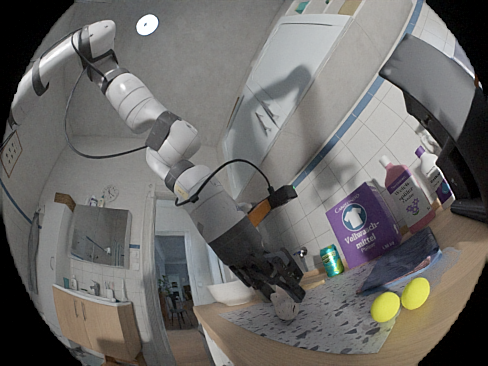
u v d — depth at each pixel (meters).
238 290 0.453
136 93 0.170
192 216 0.205
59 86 0.640
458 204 0.074
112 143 1.909
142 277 1.097
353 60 0.410
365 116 0.554
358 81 0.497
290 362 0.061
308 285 0.373
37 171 0.575
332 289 0.260
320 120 0.659
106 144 1.834
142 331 0.702
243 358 0.083
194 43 1.398
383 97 0.451
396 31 0.224
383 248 0.307
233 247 0.187
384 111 0.460
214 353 0.383
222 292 0.451
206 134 2.677
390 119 0.439
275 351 0.089
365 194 0.394
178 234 3.151
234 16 1.200
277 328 0.154
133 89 0.166
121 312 0.580
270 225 1.199
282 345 0.099
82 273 0.704
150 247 1.354
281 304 0.172
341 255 0.625
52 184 0.895
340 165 0.694
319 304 0.200
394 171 0.323
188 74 1.738
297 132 0.692
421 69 0.059
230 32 1.391
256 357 0.083
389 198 0.454
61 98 0.818
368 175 0.553
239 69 1.882
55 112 0.782
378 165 0.509
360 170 0.592
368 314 0.084
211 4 0.982
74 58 0.583
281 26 0.640
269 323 0.185
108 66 0.153
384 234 0.316
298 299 0.178
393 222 0.330
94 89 1.217
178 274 8.760
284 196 0.261
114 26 0.095
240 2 1.029
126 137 2.130
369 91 0.510
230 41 1.502
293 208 0.986
